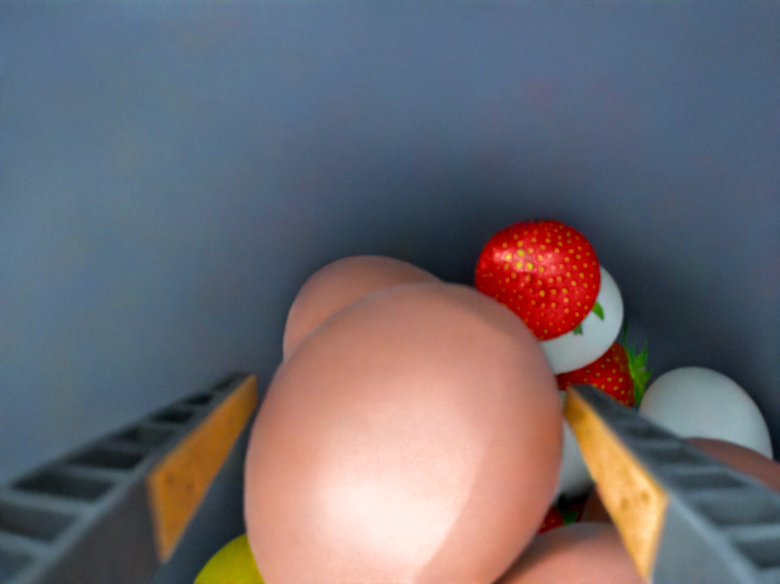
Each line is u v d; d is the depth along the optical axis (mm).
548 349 174
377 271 157
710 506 58
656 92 97
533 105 115
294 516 86
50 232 110
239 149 121
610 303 171
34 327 124
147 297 149
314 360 93
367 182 152
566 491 168
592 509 144
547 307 137
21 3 66
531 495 87
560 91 107
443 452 81
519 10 86
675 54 85
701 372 173
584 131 120
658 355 216
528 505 87
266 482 91
